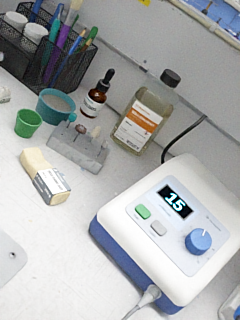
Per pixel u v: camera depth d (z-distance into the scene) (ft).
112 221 1.483
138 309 1.336
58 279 1.354
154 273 1.412
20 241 1.393
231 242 1.552
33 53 2.059
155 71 2.169
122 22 2.139
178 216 1.558
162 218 1.533
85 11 2.211
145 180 1.633
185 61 2.069
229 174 2.248
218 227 1.576
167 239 1.481
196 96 2.119
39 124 1.800
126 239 1.457
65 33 2.097
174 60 2.095
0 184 1.546
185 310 1.531
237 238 1.572
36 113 1.855
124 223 1.479
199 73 2.061
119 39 2.189
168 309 1.413
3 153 1.685
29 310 1.207
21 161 1.679
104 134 2.200
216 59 1.989
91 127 2.187
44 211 1.561
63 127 1.924
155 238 1.470
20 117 1.840
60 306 1.275
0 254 1.299
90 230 1.558
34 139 1.862
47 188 1.570
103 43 2.291
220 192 1.746
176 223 1.536
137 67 2.264
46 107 1.942
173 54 2.084
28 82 2.150
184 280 1.397
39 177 1.597
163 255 1.439
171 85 1.972
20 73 2.142
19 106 1.996
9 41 2.096
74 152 1.850
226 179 2.269
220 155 2.229
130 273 1.484
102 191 1.831
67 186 1.622
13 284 1.249
